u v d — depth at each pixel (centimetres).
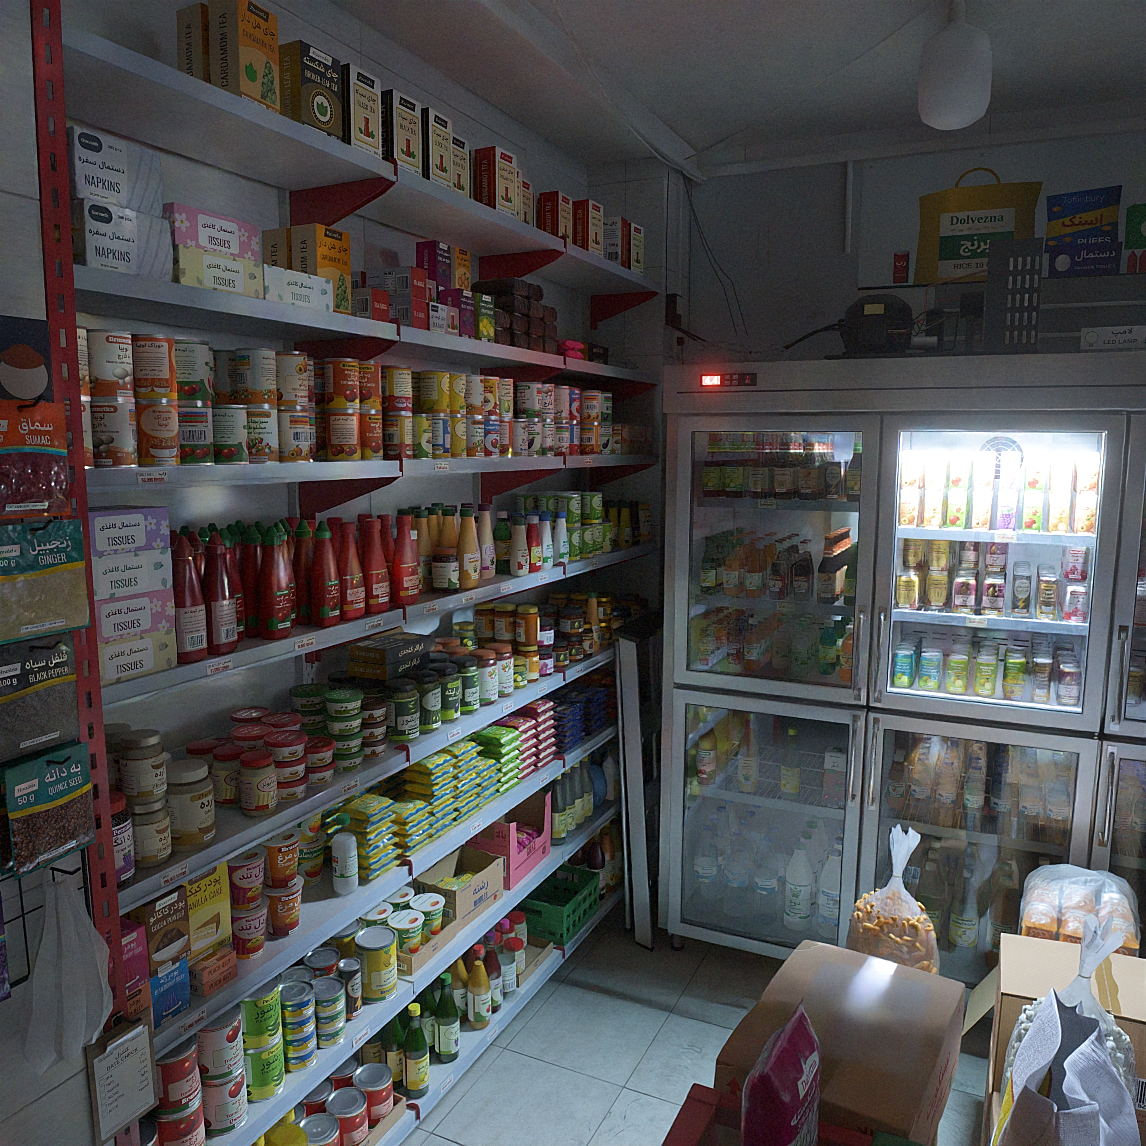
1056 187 316.3
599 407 312.7
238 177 202.8
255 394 173.2
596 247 301.4
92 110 159.5
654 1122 251.7
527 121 310.6
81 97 153.3
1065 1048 168.2
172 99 155.0
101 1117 146.0
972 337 285.1
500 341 250.1
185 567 159.8
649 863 348.3
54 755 129.3
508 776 272.4
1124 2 236.6
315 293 183.9
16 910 132.1
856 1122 124.5
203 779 166.5
